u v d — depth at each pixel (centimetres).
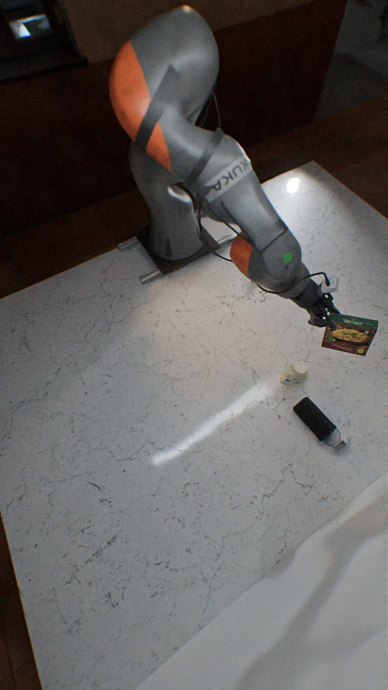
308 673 40.2
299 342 108.7
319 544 72.8
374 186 282.3
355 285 120.2
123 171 264.2
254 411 97.5
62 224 261.9
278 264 62.3
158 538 81.8
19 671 136.0
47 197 248.4
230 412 97.4
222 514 84.3
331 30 266.3
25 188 234.9
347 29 426.8
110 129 233.2
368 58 390.3
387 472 88.1
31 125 207.2
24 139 211.1
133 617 74.6
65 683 69.9
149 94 50.5
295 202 142.4
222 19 218.0
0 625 142.9
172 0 196.6
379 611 41.8
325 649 41.9
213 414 97.1
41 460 91.0
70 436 94.1
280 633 51.5
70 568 79.1
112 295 118.5
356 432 94.3
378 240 131.1
